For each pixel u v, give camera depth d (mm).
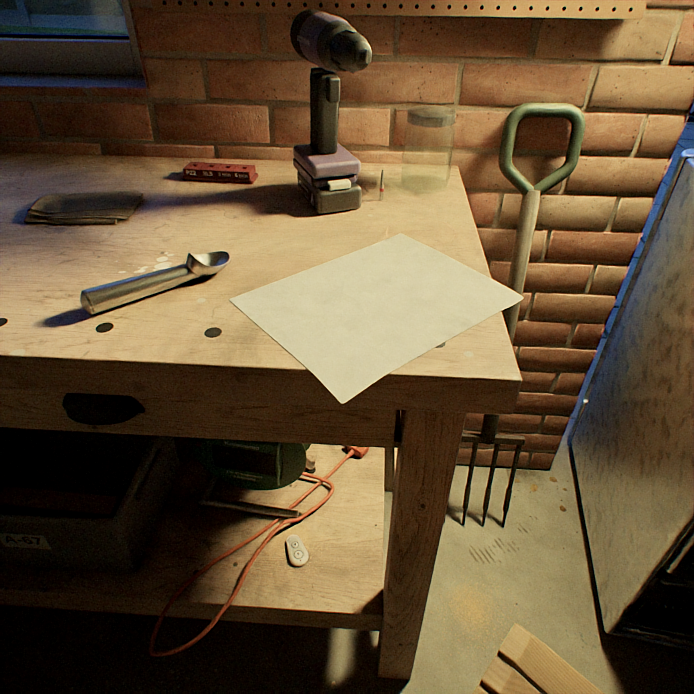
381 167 972
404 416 624
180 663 1104
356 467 1211
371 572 1009
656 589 1011
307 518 1102
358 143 975
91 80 994
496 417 1198
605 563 1165
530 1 802
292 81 917
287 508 1096
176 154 1011
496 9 812
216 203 833
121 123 981
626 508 1092
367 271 662
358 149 986
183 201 838
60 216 770
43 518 893
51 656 1113
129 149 1011
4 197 846
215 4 832
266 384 525
